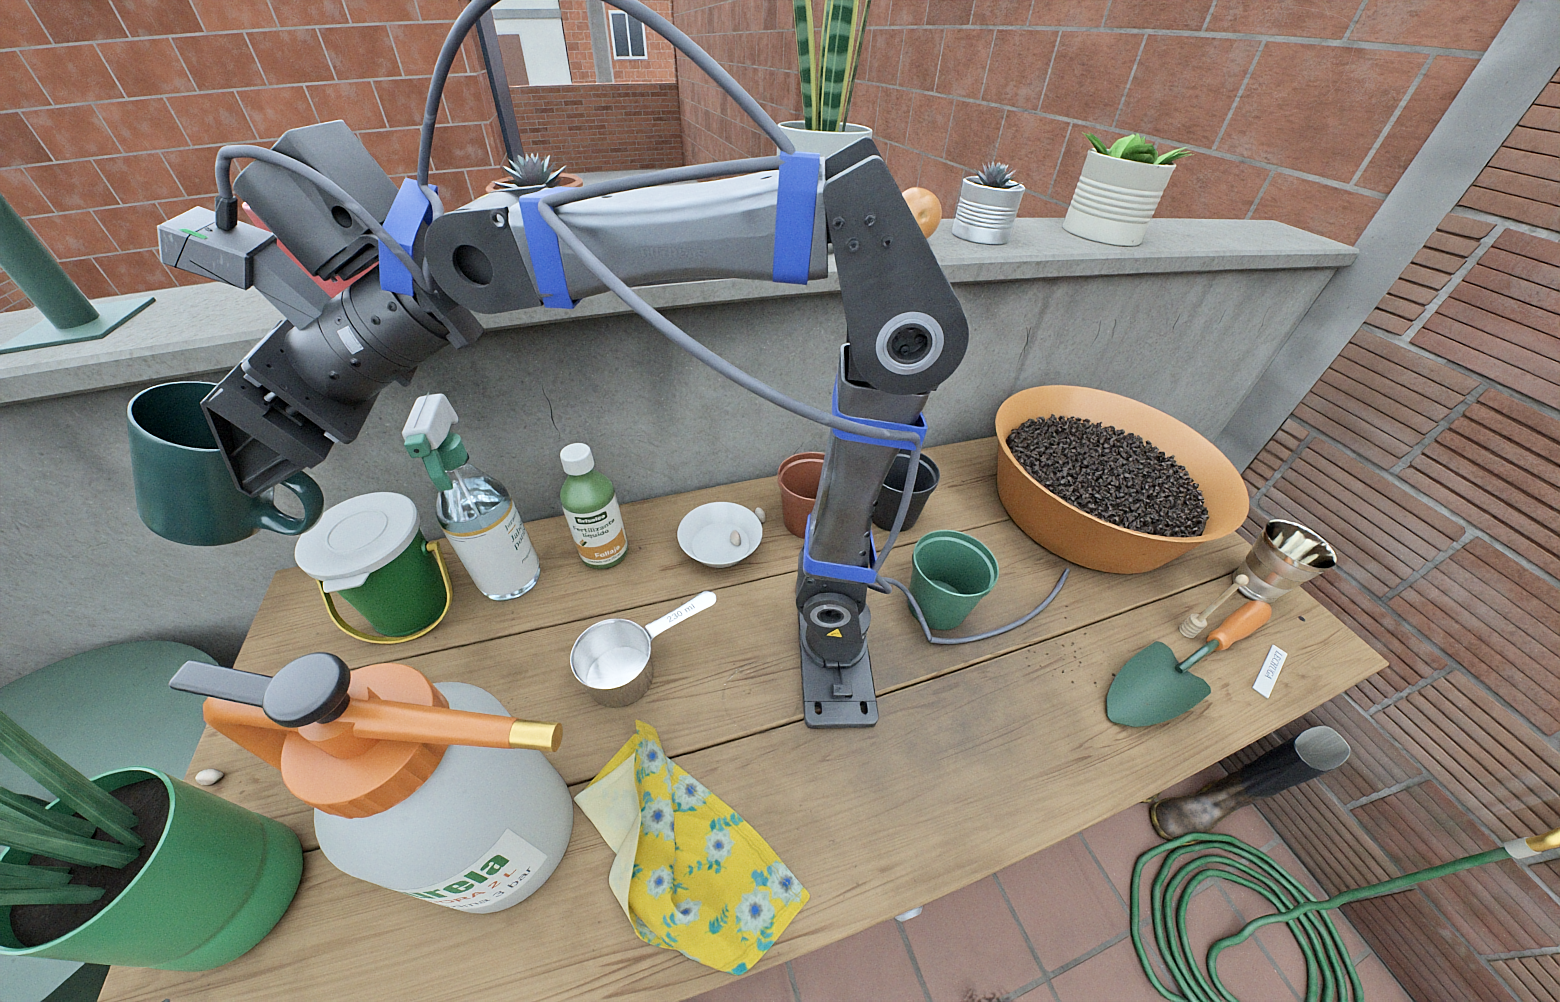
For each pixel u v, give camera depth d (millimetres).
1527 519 710
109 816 268
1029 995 966
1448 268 745
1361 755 984
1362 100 803
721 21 4150
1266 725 507
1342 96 827
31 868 254
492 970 355
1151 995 958
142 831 294
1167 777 470
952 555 605
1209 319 879
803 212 241
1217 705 524
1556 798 709
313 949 355
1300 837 1123
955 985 980
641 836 426
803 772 473
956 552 600
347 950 356
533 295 285
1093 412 798
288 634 553
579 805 438
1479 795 804
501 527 534
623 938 375
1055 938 1037
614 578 631
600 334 577
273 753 292
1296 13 856
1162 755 485
